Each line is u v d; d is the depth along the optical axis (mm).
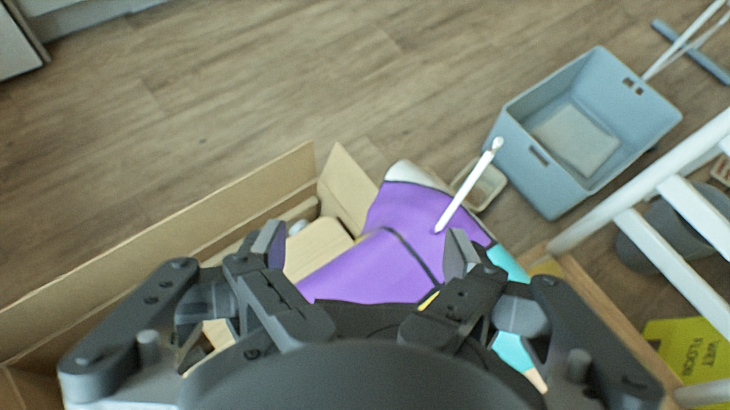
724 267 1450
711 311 675
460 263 167
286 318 108
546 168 1308
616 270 1391
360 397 60
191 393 96
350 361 67
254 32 1616
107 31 1527
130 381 106
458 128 1551
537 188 1386
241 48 1575
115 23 1547
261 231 179
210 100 1461
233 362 105
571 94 1686
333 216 1012
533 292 147
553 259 837
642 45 1882
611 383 103
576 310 133
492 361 110
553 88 1540
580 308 134
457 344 111
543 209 1416
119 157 1327
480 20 1811
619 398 101
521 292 152
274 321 109
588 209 1477
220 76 1509
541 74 1724
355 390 61
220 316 151
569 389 112
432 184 584
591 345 117
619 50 1848
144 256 778
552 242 851
